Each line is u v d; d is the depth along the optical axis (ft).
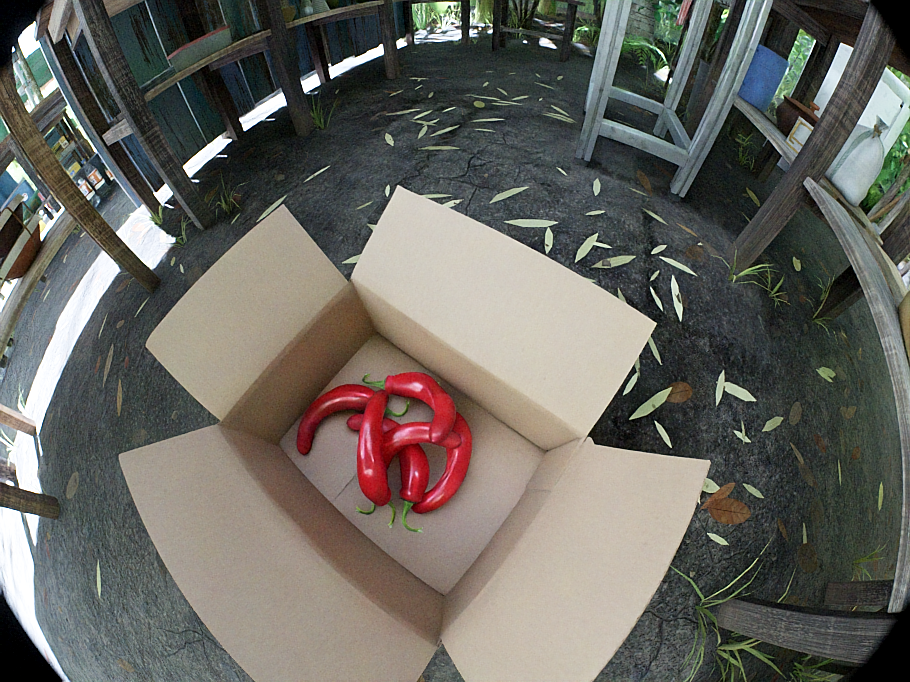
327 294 1.071
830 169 0.961
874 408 1.023
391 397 1.318
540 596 0.513
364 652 0.451
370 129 2.660
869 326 1.473
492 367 0.924
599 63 1.478
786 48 1.532
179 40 1.462
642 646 0.718
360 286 1.114
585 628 0.378
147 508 0.436
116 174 1.642
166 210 2.312
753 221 1.467
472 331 0.944
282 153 2.559
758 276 1.727
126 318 1.595
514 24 6.052
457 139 2.468
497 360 0.917
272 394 1.031
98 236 1.082
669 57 5.397
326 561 0.651
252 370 0.915
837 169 0.889
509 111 2.844
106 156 1.425
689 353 1.420
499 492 1.118
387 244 1.056
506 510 1.081
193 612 0.721
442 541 1.023
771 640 0.340
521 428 1.166
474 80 3.484
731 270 1.645
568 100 3.162
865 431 0.958
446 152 2.344
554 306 0.861
